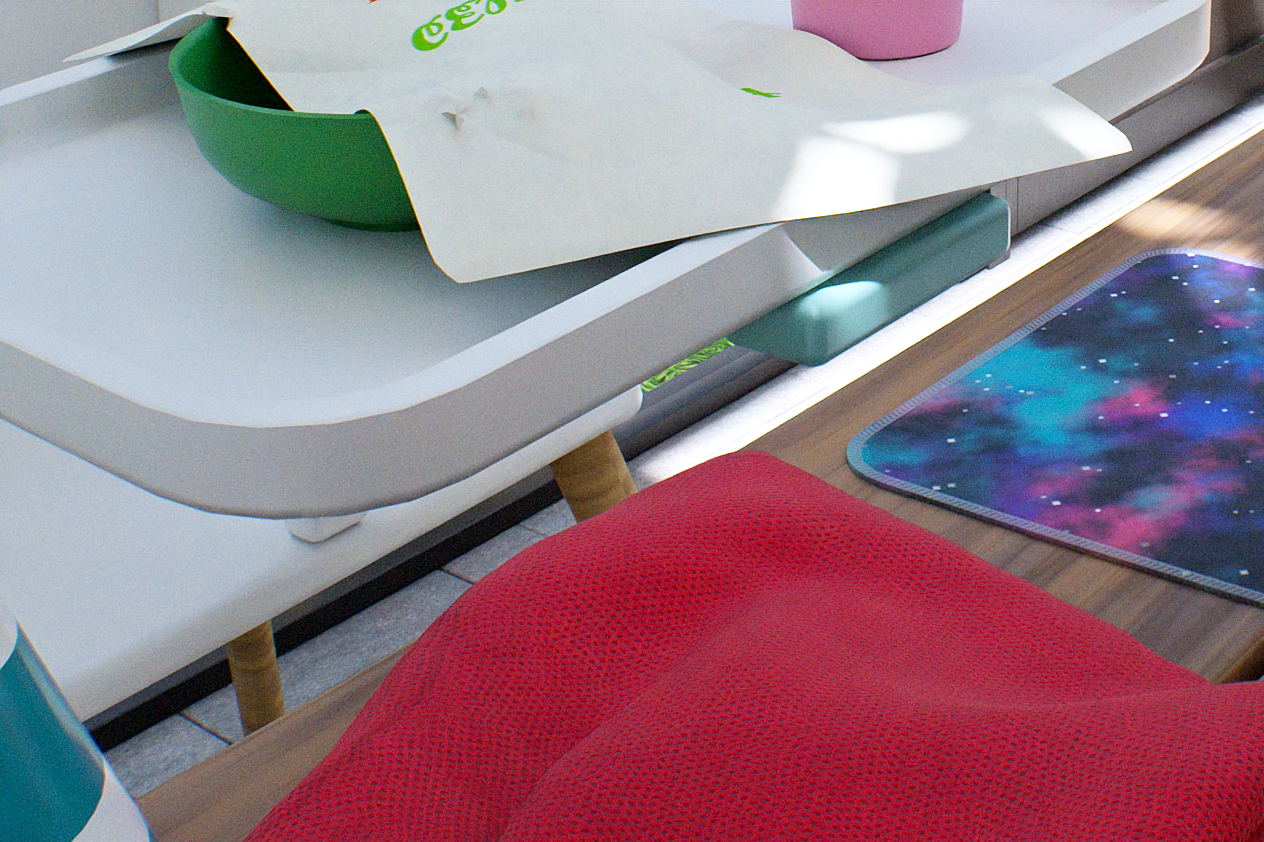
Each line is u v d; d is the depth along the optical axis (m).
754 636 0.385
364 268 0.582
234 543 0.798
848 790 0.343
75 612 0.744
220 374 0.517
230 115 0.570
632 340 0.531
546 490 1.960
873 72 0.737
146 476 0.472
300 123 0.562
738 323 0.568
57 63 1.013
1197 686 0.396
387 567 1.806
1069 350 0.565
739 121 0.612
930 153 0.624
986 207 0.660
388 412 0.468
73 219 0.608
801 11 0.765
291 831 0.340
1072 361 0.558
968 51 0.769
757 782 0.344
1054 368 0.555
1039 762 0.344
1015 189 2.557
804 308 0.592
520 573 0.416
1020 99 0.667
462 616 0.403
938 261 0.636
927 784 0.344
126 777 1.537
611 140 0.575
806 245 0.587
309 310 0.555
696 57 0.756
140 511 0.817
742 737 0.353
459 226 0.539
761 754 0.349
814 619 0.399
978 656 0.404
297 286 0.569
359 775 0.355
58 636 0.728
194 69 0.621
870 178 0.604
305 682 1.677
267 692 1.239
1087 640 0.410
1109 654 0.406
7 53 0.987
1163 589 0.456
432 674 0.386
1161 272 0.613
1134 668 0.403
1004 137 0.641
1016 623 0.416
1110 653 0.407
